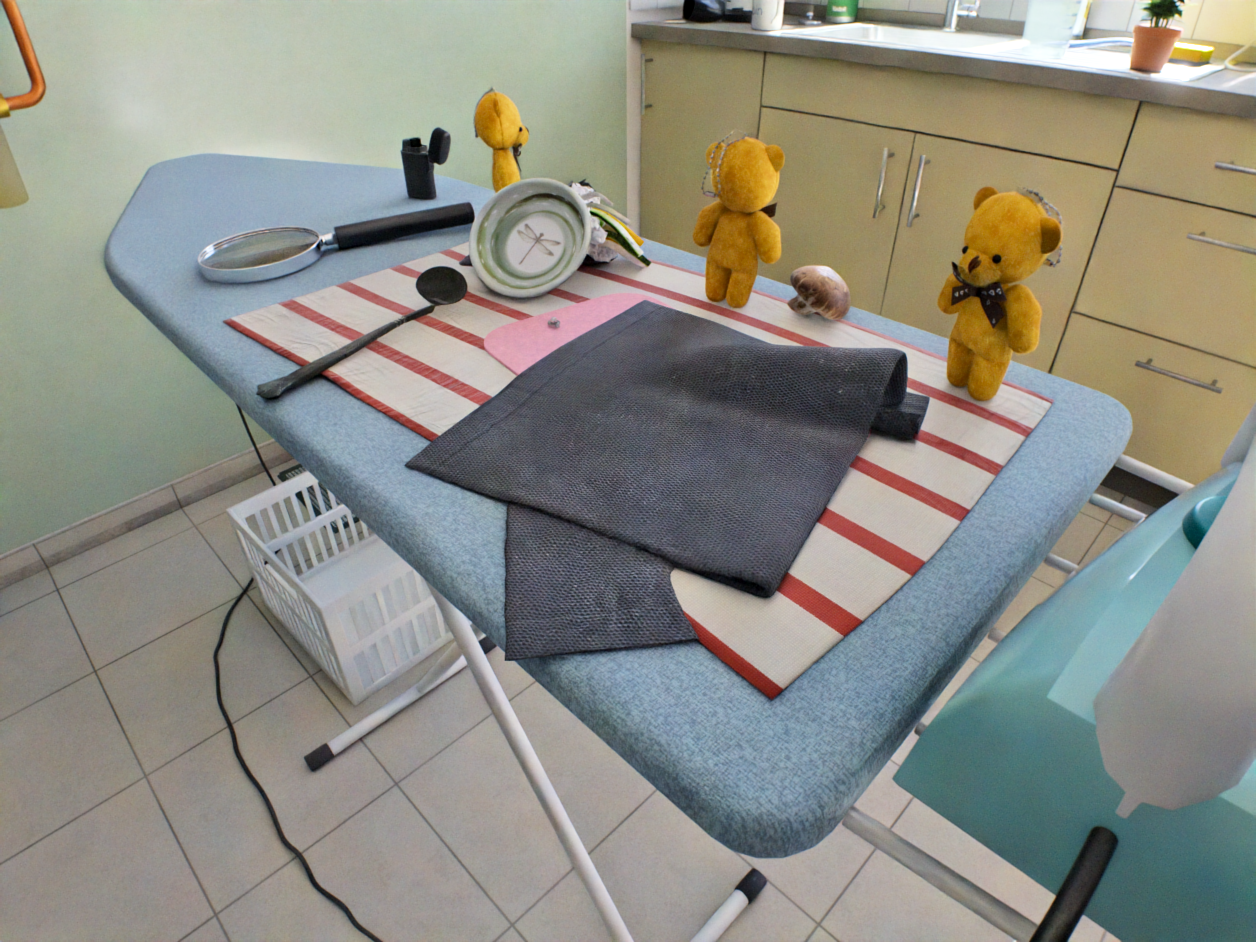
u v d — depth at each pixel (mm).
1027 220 371
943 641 290
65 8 1228
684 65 2093
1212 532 177
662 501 351
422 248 658
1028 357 1744
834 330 512
